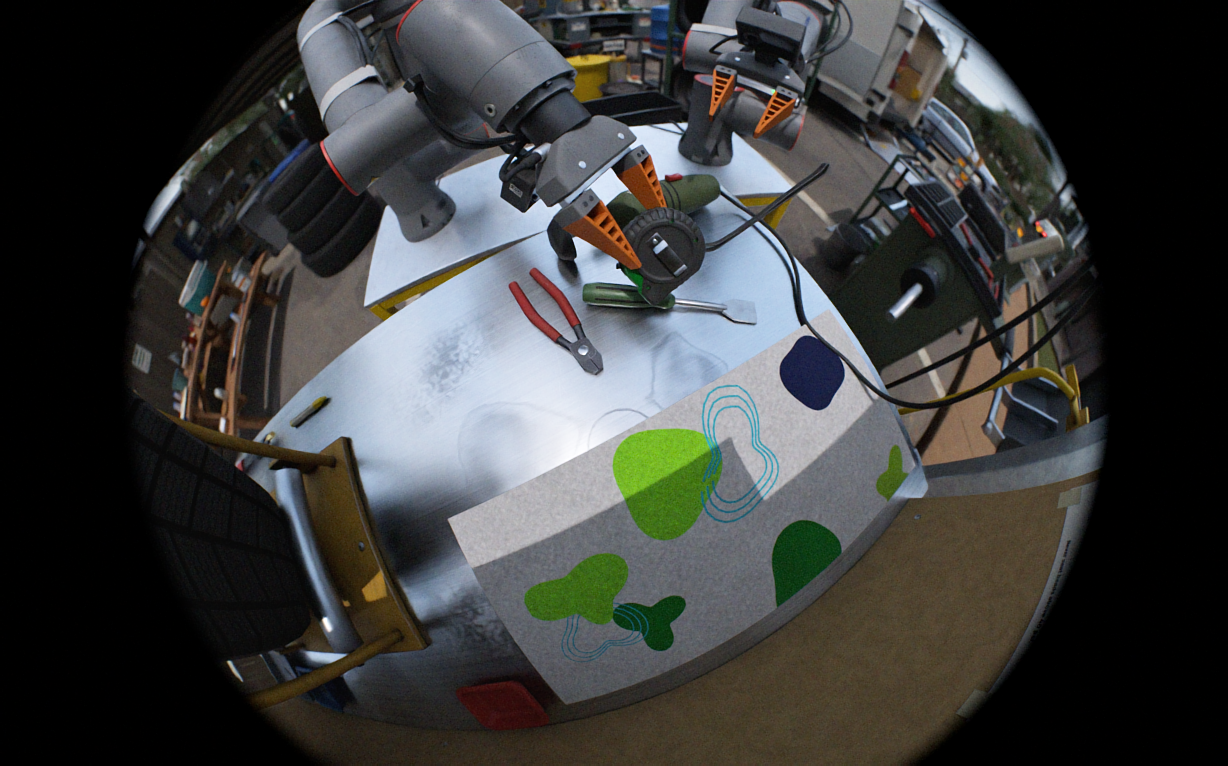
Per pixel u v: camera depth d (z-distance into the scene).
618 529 0.260
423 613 0.227
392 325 0.343
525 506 0.268
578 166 0.171
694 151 0.571
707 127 0.503
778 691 0.131
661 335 0.326
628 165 0.216
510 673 0.207
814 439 0.280
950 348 1.251
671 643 0.219
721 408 0.294
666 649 0.216
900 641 0.092
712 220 0.383
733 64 0.183
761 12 0.105
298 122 2.005
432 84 0.129
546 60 0.117
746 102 0.412
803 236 1.494
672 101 1.500
